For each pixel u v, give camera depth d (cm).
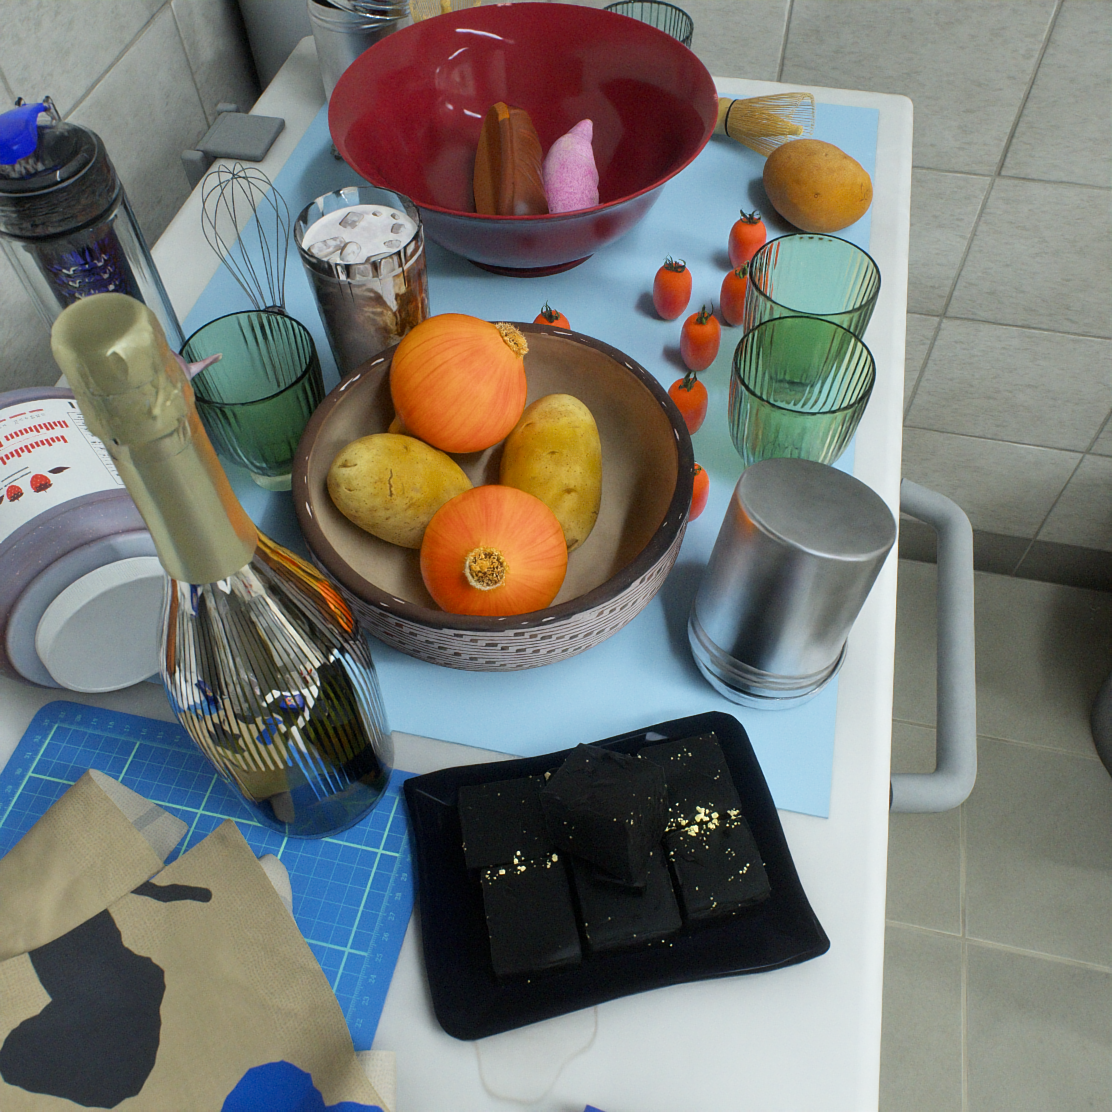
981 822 141.4
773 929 49.2
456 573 52.6
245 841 49.8
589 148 78.9
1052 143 107.8
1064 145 107.7
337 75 88.3
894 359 73.2
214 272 80.1
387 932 50.0
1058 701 152.0
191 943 49.0
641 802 44.8
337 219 60.3
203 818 53.6
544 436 58.6
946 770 56.8
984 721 150.3
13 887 49.9
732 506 51.3
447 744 56.1
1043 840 139.7
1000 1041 125.2
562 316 69.7
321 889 51.3
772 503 50.5
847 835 52.7
